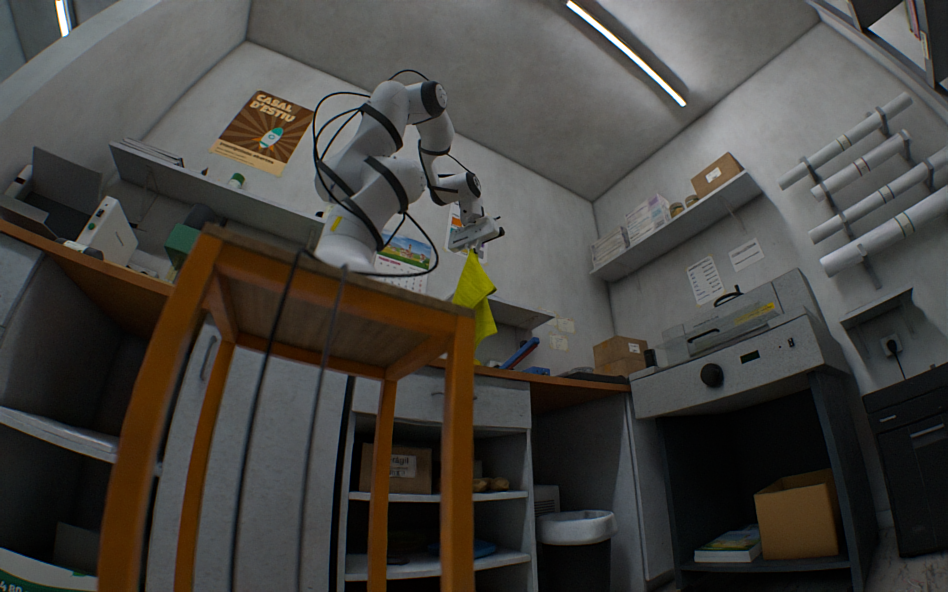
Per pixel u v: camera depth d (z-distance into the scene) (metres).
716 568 0.856
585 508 1.333
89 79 0.616
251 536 0.474
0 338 0.262
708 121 2.457
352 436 0.742
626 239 2.578
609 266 2.593
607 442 1.383
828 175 1.597
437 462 1.152
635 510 1.145
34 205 0.465
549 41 2.034
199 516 0.351
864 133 1.357
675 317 2.237
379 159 0.679
